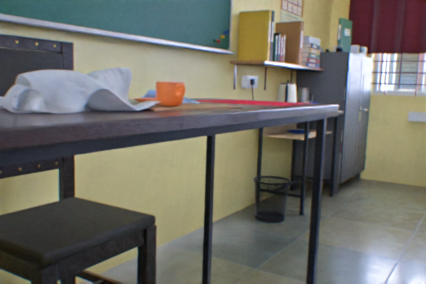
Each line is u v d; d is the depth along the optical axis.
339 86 3.926
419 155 4.486
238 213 3.348
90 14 1.991
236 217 3.245
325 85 3.992
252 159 3.542
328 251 2.627
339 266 2.411
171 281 2.163
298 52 3.480
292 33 3.499
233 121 0.873
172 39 2.504
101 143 0.621
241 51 3.131
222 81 3.039
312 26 4.365
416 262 2.501
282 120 1.148
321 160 1.444
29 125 0.499
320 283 2.194
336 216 3.351
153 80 2.428
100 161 2.156
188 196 2.827
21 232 1.381
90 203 1.732
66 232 1.394
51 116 0.628
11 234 1.360
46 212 1.596
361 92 4.315
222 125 0.895
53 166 1.748
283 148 4.053
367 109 4.586
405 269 2.399
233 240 2.762
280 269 2.346
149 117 0.671
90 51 2.036
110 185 2.229
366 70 4.394
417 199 3.957
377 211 3.525
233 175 3.302
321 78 4.005
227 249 2.608
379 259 2.528
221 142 3.108
